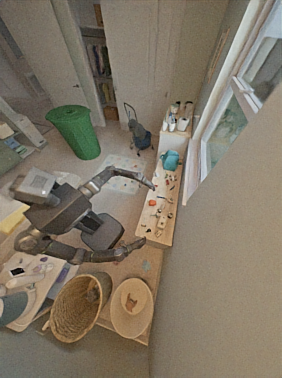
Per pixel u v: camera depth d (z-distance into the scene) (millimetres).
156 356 704
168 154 1509
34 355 655
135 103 2548
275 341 179
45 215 562
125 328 972
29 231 538
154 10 1535
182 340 452
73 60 2202
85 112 1868
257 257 241
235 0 1037
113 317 974
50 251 600
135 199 1944
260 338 199
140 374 741
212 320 321
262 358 189
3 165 1992
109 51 1975
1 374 537
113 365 742
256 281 230
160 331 750
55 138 2848
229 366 240
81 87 2562
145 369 785
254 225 267
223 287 312
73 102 2790
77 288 1081
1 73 3602
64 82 2467
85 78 2397
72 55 2144
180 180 1428
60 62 2193
